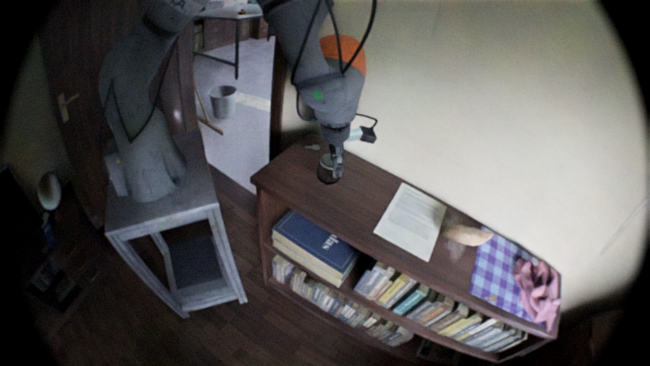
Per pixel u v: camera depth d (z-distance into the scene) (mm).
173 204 610
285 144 1080
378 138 827
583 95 331
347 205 718
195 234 1430
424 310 733
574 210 495
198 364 872
